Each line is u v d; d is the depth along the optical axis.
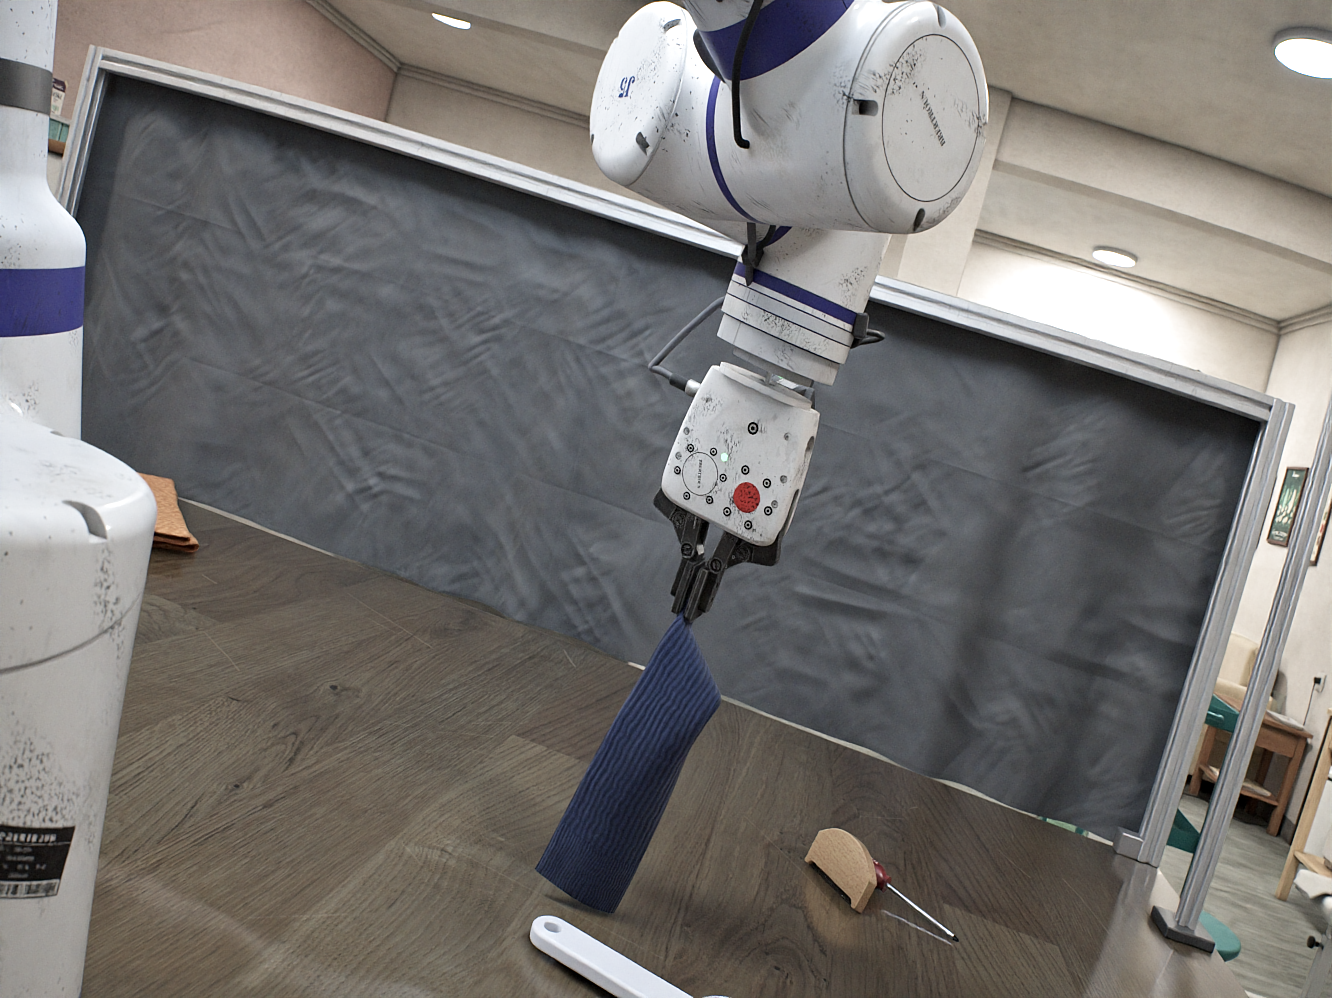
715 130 0.563
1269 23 3.287
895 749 1.454
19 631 0.268
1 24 0.397
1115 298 7.318
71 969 0.325
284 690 1.015
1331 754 4.063
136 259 1.601
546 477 1.516
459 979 0.660
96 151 1.615
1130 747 1.408
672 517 0.774
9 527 0.261
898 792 1.326
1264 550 6.469
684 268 1.472
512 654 1.365
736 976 0.771
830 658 1.467
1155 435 1.390
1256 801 5.497
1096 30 3.836
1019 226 6.987
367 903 0.709
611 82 0.629
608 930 0.776
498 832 0.870
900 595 1.453
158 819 0.719
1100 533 1.399
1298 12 3.141
